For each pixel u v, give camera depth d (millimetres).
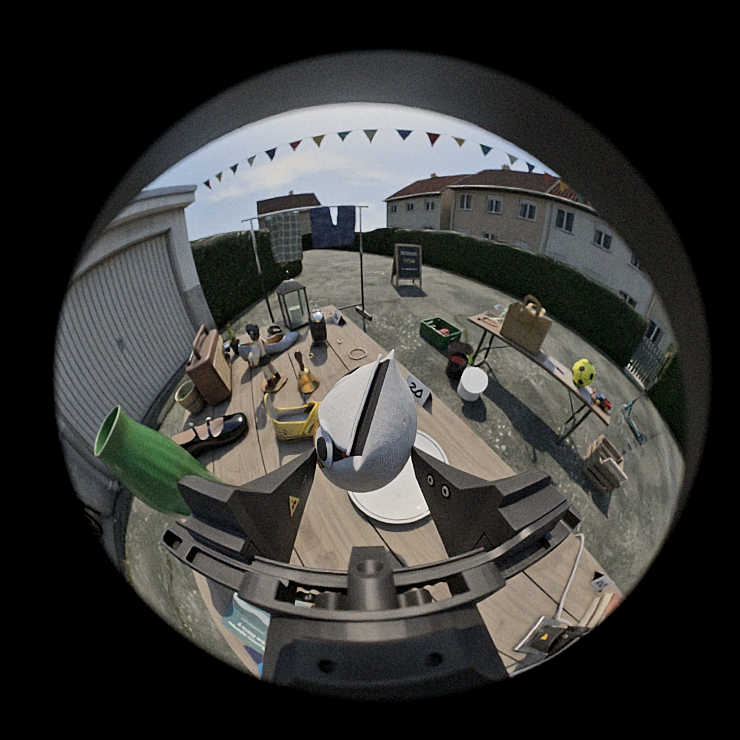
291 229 1311
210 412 396
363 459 75
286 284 609
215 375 379
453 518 63
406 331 2184
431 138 669
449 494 69
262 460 324
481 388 1239
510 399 1403
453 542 59
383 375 99
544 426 1167
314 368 547
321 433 103
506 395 1439
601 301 2039
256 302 3304
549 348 2122
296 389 481
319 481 306
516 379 1595
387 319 2418
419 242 6256
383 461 88
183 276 1321
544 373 1678
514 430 1172
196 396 363
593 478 670
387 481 109
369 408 90
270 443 355
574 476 786
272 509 53
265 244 3090
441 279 4453
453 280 4507
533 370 1711
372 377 96
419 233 5997
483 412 1312
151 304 967
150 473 75
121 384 614
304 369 455
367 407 91
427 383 1544
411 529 245
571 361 1912
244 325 2458
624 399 1265
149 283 831
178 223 816
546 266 2983
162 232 669
